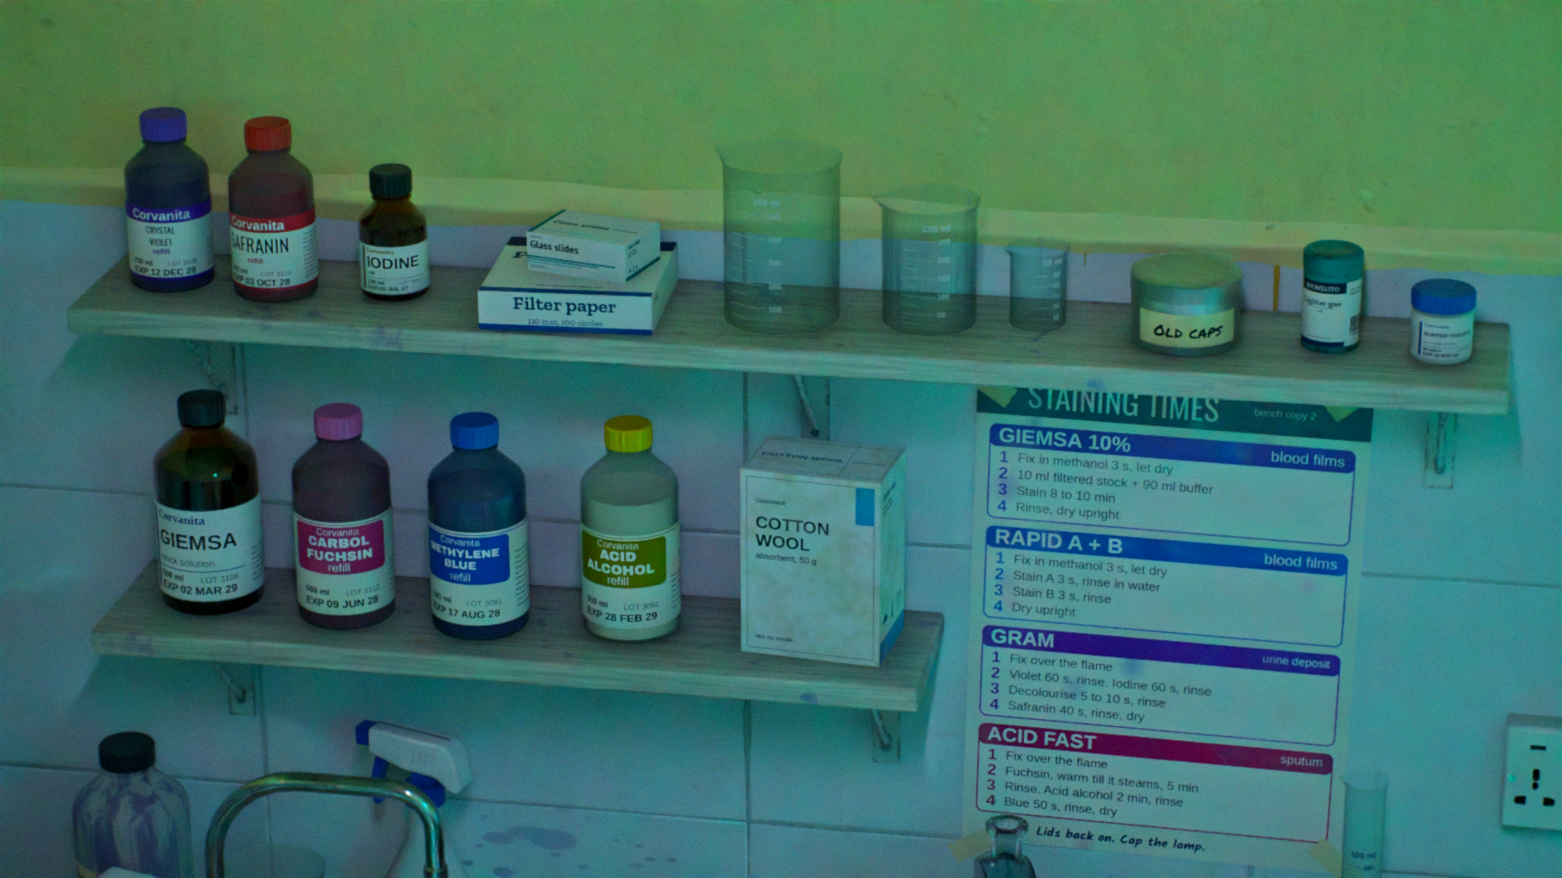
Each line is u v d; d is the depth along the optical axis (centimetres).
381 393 302.9
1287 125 283.3
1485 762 297.5
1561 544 290.1
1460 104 280.4
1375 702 297.4
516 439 302.2
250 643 295.9
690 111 291.1
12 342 307.0
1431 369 274.9
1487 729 296.5
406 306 288.6
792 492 288.0
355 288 292.5
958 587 300.1
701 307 288.1
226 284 293.5
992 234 288.8
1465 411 271.9
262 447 306.4
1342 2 279.1
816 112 289.3
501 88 293.1
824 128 289.6
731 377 297.1
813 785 308.6
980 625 300.7
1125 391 275.8
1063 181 287.7
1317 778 300.3
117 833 321.7
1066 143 286.6
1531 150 280.7
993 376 277.2
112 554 312.3
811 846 310.6
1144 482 293.9
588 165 294.1
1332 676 297.0
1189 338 276.7
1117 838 305.2
